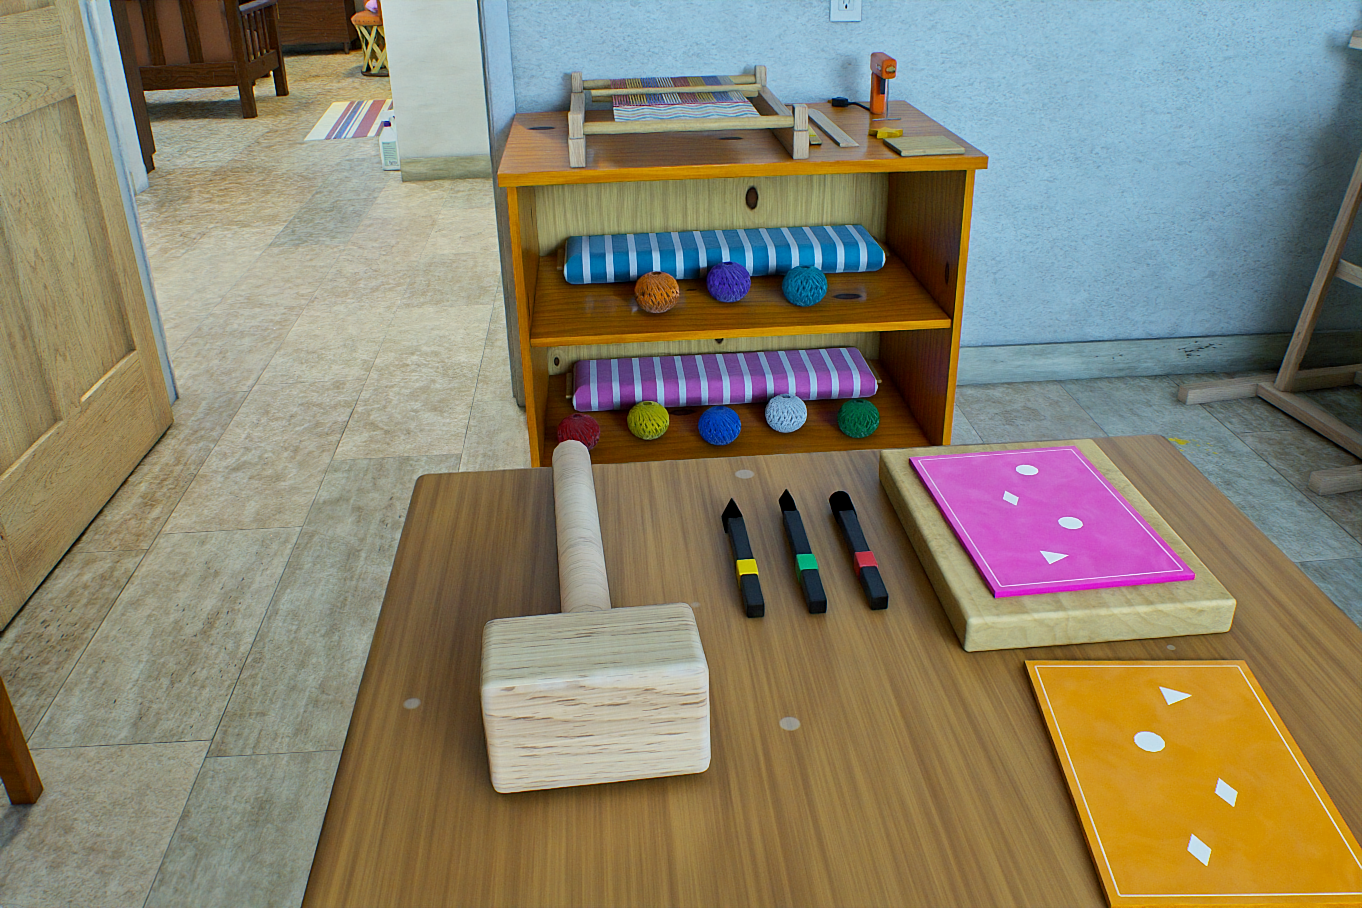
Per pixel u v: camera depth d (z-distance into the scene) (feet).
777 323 7.246
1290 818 1.567
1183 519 2.341
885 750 1.740
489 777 1.705
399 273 12.599
